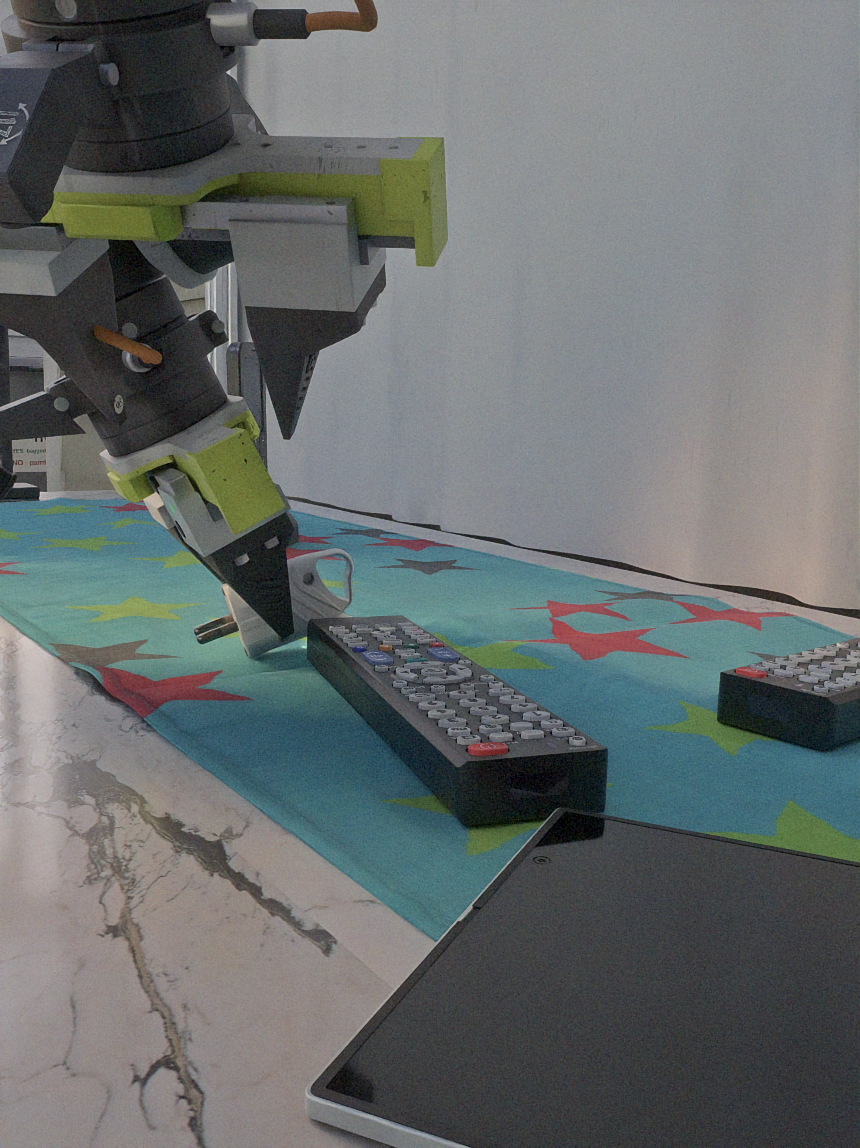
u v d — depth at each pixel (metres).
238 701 0.430
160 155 0.318
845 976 0.227
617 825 0.302
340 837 0.305
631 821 0.304
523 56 0.885
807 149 0.682
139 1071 0.201
